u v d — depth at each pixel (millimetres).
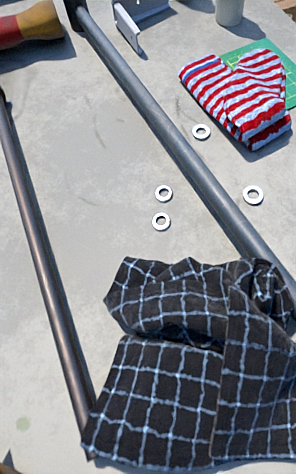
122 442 210
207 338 239
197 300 241
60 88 451
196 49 489
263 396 225
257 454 234
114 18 510
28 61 483
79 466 241
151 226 341
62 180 373
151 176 373
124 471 239
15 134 410
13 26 451
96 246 330
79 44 501
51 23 454
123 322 260
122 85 452
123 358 257
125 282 291
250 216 344
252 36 503
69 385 249
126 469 240
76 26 510
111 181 371
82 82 457
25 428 253
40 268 295
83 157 389
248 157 384
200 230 337
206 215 346
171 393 225
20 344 285
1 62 483
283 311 263
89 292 307
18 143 402
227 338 218
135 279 289
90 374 272
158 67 470
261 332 220
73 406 244
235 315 222
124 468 240
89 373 272
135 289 264
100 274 315
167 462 211
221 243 329
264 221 341
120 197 359
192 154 339
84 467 241
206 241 331
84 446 214
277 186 363
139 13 528
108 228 340
